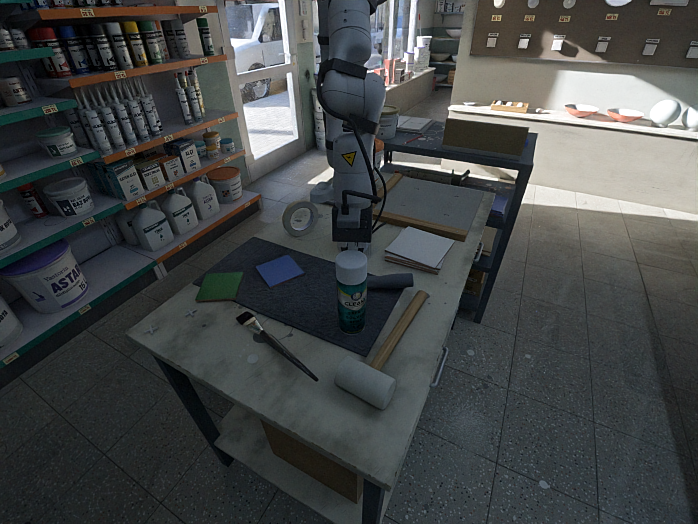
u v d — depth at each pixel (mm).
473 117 2960
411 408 576
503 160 1217
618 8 2310
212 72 2455
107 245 2083
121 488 1121
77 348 1618
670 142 2391
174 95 2207
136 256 2006
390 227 1060
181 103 1968
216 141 2428
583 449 1190
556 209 2645
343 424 556
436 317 746
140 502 1087
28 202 1585
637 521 1005
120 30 1542
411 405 580
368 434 541
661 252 2151
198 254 2248
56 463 1184
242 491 1114
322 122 3663
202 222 2319
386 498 923
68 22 1588
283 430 563
